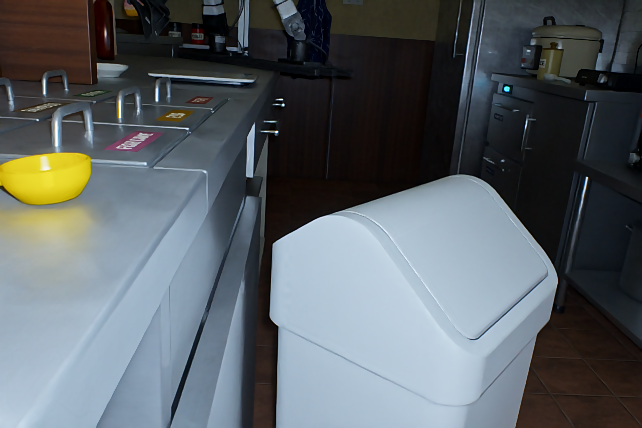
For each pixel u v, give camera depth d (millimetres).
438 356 606
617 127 1981
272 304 770
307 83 3712
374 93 3748
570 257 2062
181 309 468
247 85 1197
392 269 622
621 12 2855
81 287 231
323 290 697
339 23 3602
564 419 1508
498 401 761
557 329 2002
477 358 606
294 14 1717
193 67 1661
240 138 703
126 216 321
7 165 333
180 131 584
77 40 962
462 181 871
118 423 416
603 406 1576
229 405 617
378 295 642
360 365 682
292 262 722
